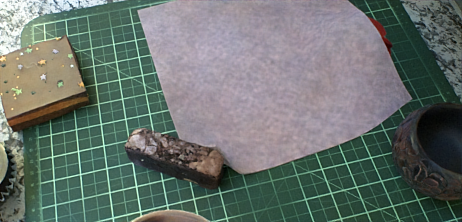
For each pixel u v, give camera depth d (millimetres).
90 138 465
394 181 439
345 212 424
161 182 440
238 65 505
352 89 477
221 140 460
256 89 489
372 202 428
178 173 434
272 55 512
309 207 427
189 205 428
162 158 420
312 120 471
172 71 503
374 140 461
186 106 480
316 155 453
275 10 547
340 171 445
